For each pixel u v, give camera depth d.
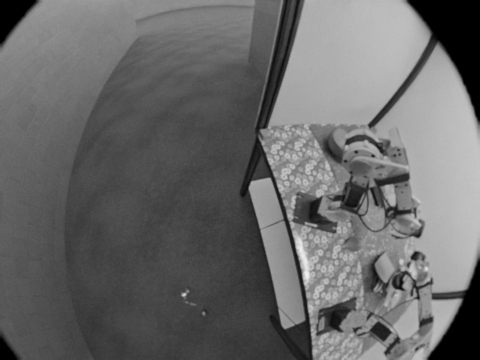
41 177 1.051
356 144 0.207
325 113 0.618
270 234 1.149
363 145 0.195
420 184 0.402
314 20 0.204
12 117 0.451
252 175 1.049
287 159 0.613
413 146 0.413
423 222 0.177
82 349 0.682
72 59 1.214
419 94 0.239
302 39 0.275
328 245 0.488
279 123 0.663
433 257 0.247
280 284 1.010
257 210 1.217
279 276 1.033
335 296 0.413
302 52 0.320
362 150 0.196
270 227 1.168
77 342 0.694
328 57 0.323
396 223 0.247
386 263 0.393
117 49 2.724
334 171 0.593
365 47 0.234
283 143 0.642
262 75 2.225
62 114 1.366
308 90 0.479
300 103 0.548
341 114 0.627
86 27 1.136
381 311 0.336
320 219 0.463
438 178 0.257
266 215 1.202
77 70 1.454
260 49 1.910
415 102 0.293
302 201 0.539
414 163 0.430
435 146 0.245
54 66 0.876
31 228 0.798
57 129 1.307
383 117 0.583
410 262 0.221
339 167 0.600
